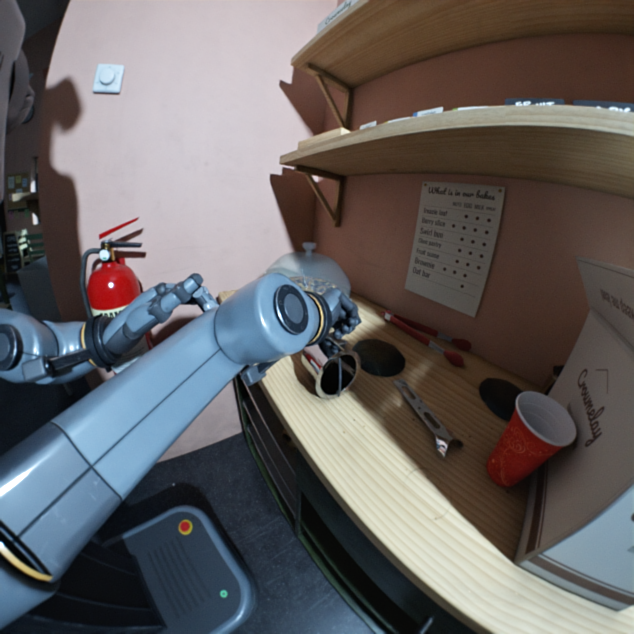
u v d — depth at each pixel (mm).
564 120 116
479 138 220
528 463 120
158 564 199
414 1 242
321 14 602
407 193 539
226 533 459
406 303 575
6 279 1311
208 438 809
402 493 159
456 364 372
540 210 292
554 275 280
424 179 493
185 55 406
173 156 496
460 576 68
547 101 174
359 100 625
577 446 92
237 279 746
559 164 189
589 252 222
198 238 616
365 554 143
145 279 530
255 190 700
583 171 169
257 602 229
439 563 84
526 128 153
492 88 312
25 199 254
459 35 293
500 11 188
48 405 547
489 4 185
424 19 282
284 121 687
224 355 168
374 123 401
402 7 265
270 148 688
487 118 181
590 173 162
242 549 417
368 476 180
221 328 160
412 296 558
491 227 374
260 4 459
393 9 276
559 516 58
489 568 65
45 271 557
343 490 165
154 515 417
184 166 526
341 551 316
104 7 187
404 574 90
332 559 295
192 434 745
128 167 421
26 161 1420
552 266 283
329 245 836
